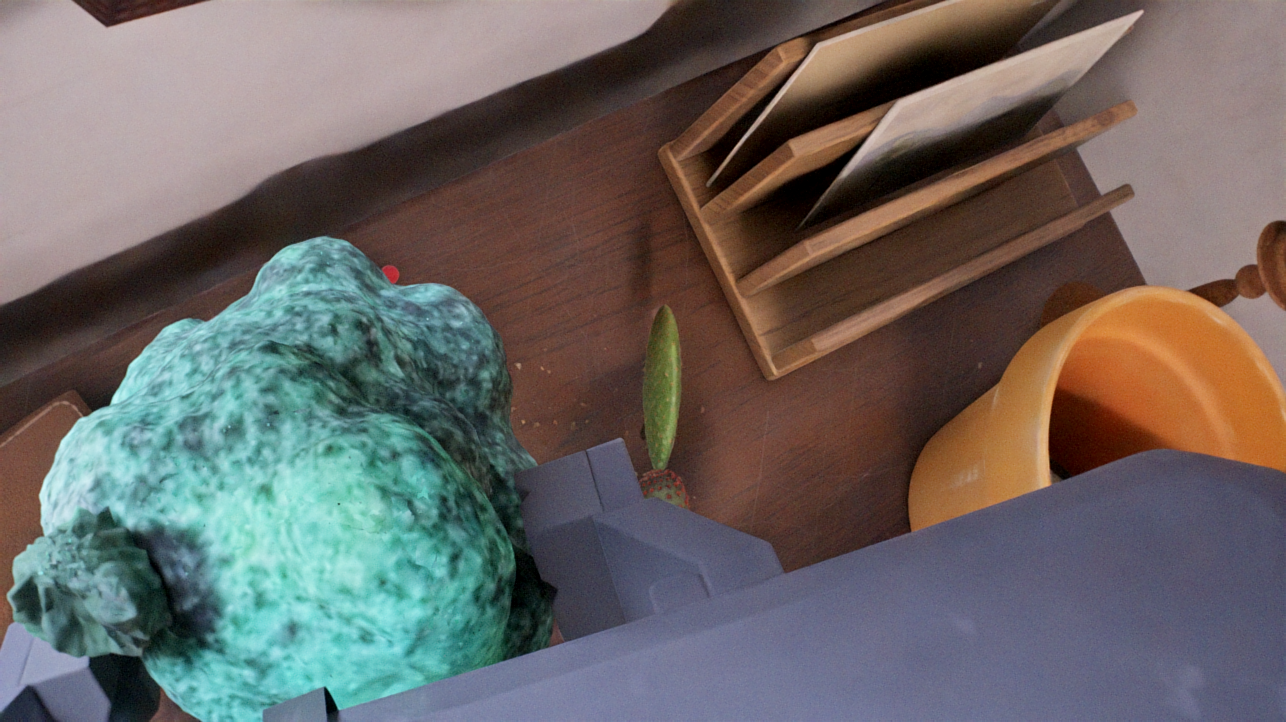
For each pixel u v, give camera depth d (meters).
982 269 0.554
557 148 0.548
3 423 0.446
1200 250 1.430
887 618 0.112
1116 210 1.512
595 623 0.160
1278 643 0.096
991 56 0.586
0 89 0.316
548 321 0.531
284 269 0.181
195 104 0.403
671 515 0.148
